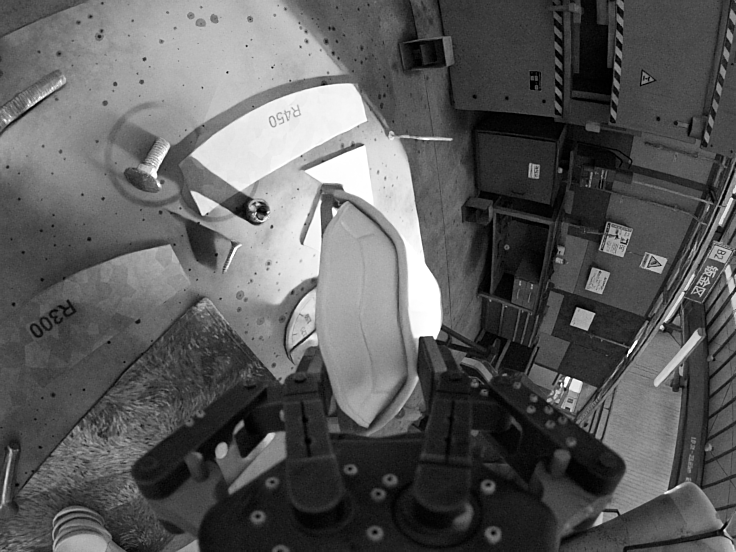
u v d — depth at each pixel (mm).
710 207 1966
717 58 960
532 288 3406
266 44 216
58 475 149
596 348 4180
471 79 1928
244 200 256
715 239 10941
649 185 2299
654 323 3043
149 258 199
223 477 72
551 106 1713
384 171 401
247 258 276
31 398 134
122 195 171
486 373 223
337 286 130
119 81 142
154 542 233
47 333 142
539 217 2792
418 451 76
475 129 2526
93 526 149
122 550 186
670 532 158
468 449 68
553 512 56
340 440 81
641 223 2661
